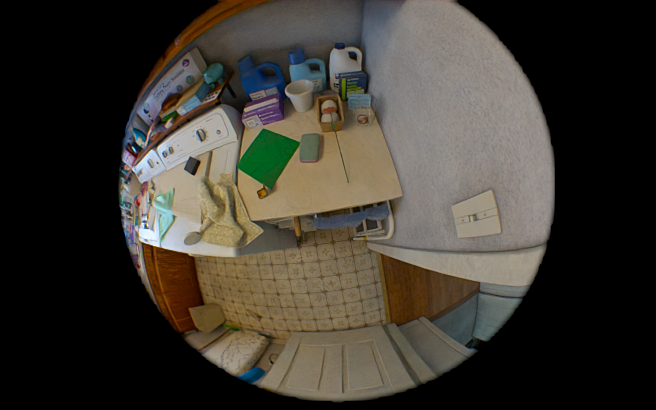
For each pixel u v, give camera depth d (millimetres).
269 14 283
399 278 1176
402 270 1201
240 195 509
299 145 569
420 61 232
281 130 599
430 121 282
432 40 163
